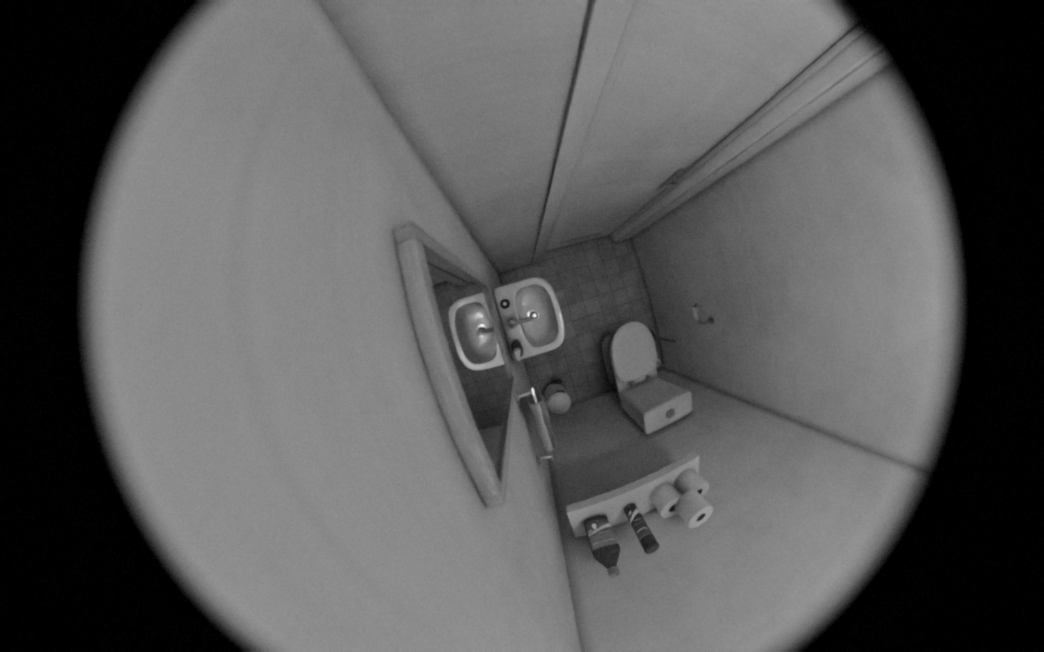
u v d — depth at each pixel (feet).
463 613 0.228
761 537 0.785
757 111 1.135
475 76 0.747
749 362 2.869
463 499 0.555
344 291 0.396
